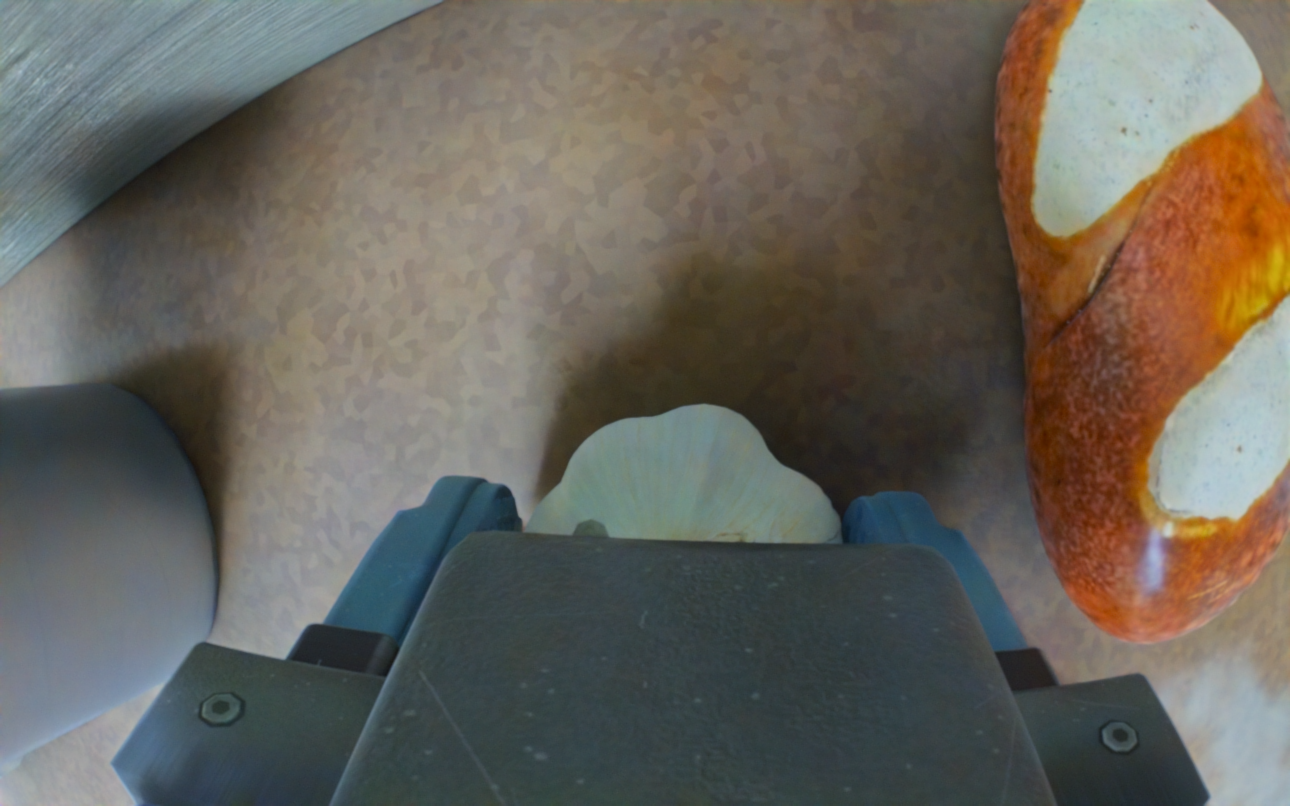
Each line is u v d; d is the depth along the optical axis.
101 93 0.118
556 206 0.143
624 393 0.143
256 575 0.161
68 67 0.103
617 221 0.141
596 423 0.144
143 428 0.153
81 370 0.170
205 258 0.159
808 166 0.134
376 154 0.150
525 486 0.147
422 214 0.148
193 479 0.160
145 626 0.135
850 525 0.115
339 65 0.151
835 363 0.136
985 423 0.131
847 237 0.134
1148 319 0.084
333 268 0.153
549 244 0.144
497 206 0.145
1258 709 0.117
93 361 0.169
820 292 0.135
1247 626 0.119
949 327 0.131
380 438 0.152
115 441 0.141
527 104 0.143
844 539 0.115
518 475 0.147
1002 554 0.131
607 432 0.116
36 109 0.109
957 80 0.128
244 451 0.159
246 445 0.159
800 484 0.113
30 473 0.111
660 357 0.141
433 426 0.150
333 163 0.152
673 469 0.108
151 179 0.162
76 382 0.170
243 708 0.055
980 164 0.128
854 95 0.132
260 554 0.160
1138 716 0.050
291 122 0.153
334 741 0.053
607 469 0.108
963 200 0.129
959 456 0.132
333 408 0.154
